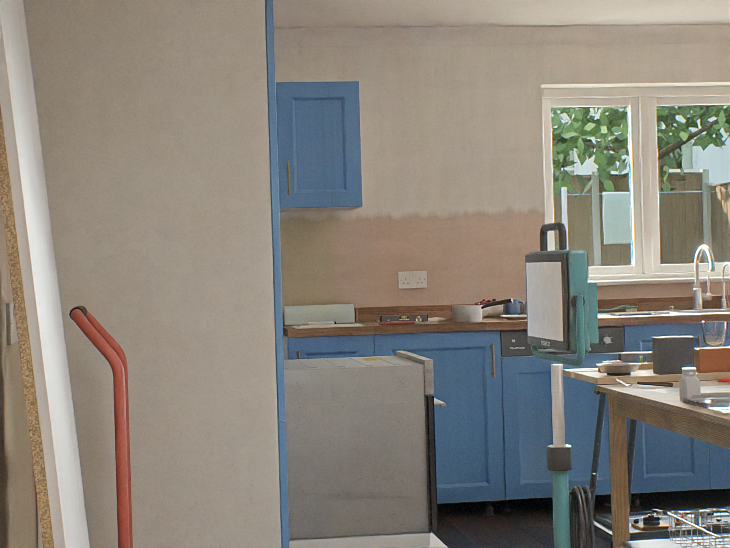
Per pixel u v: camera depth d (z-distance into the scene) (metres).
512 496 6.799
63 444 2.620
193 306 3.623
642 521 5.198
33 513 3.505
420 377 4.952
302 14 6.837
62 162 3.575
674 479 6.913
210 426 3.630
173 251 3.615
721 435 3.838
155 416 3.610
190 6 3.619
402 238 7.350
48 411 2.406
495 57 7.416
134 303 3.602
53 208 3.573
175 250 3.616
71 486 2.693
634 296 7.527
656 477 6.901
